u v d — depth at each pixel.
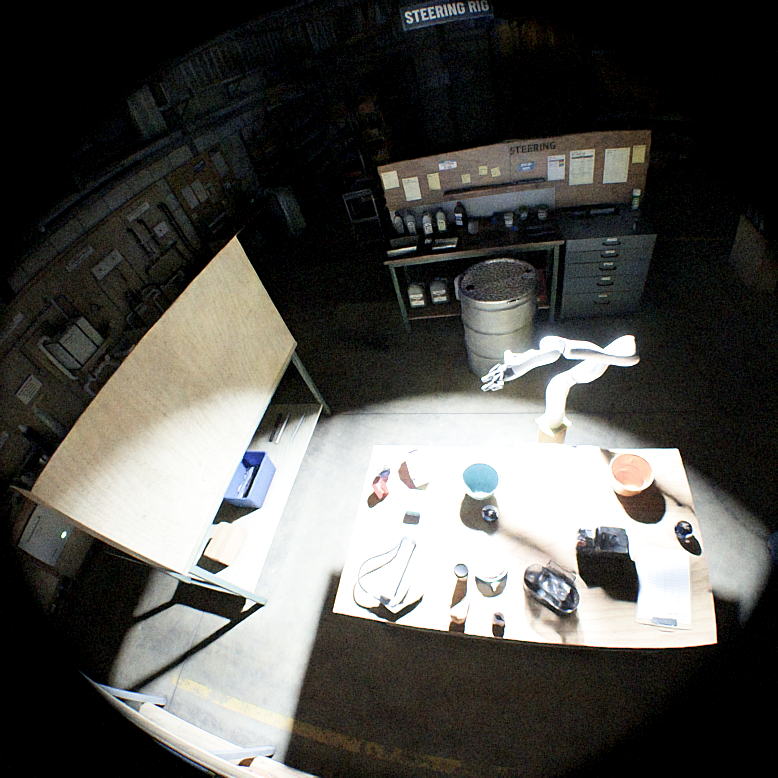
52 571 2.619
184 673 2.234
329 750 1.795
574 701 1.692
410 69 6.939
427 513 1.777
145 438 1.606
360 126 5.465
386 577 1.625
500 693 1.814
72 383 3.378
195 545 1.860
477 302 2.695
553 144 2.798
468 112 7.797
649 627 1.232
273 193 6.227
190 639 2.390
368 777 1.665
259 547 2.539
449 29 6.627
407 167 3.183
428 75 7.324
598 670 1.756
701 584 1.263
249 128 6.055
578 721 1.622
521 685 1.813
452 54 6.898
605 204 3.126
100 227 3.590
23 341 2.871
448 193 3.256
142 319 4.117
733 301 3.149
